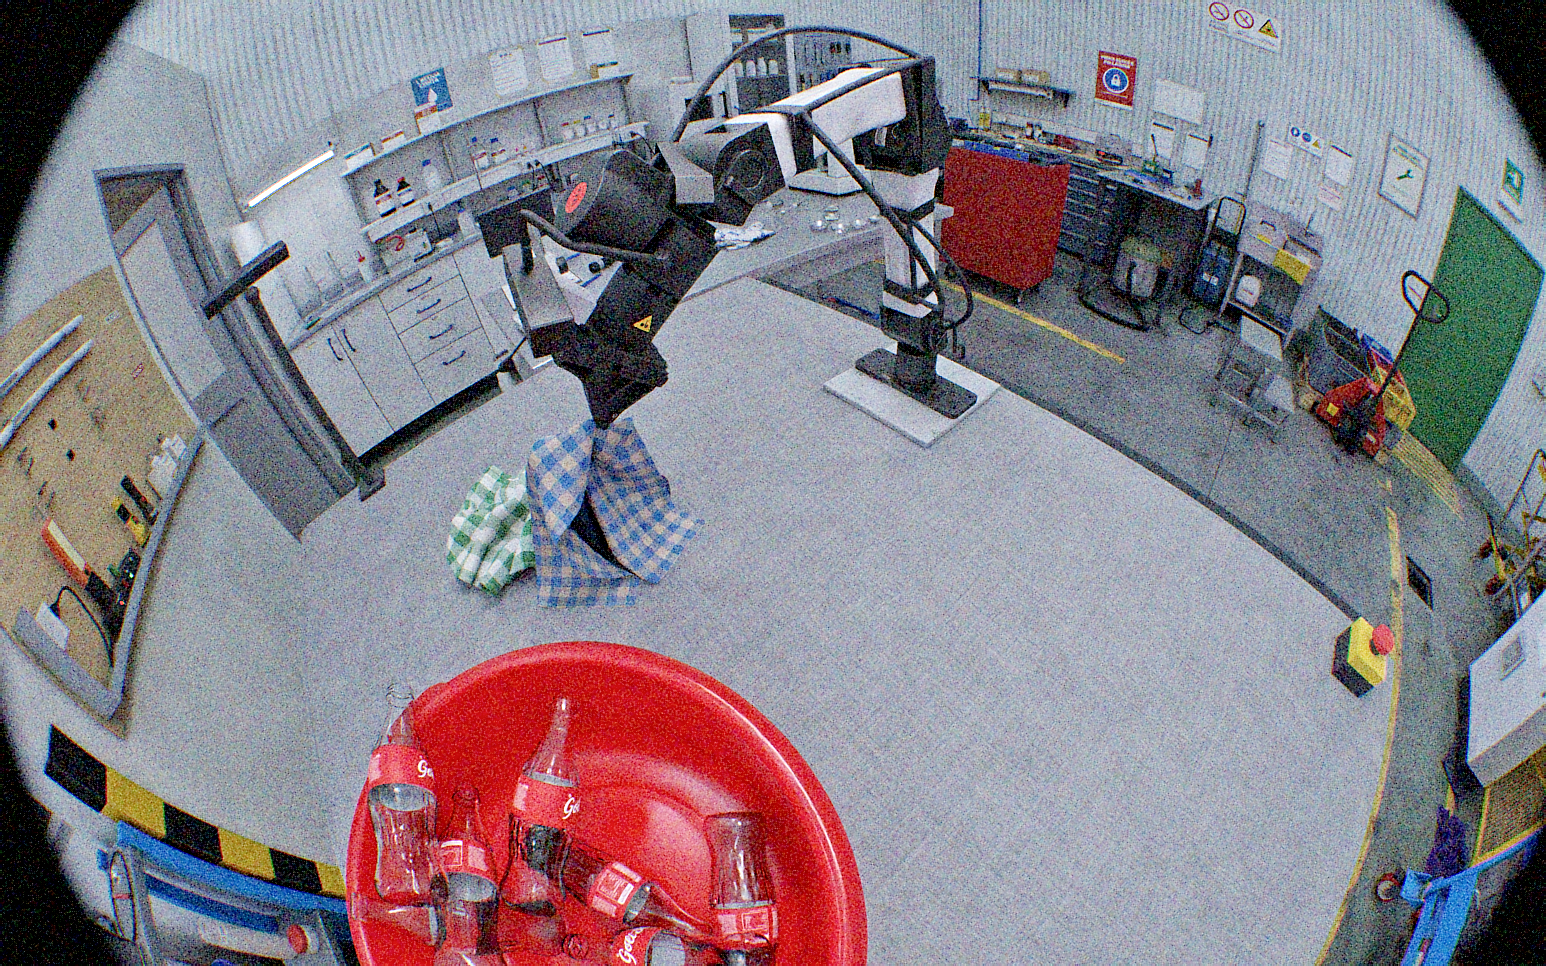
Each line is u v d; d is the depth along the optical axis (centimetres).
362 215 179.6
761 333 90.4
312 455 180.5
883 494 60.4
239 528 88.7
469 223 199.8
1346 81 93.3
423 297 197.3
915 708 42.1
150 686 31.6
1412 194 96.8
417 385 219.0
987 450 64.5
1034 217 229.9
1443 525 120.9
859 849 33.9
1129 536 52.6
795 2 261.6
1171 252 282.0
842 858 23.2
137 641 32.1
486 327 232.0
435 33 143.0
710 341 89.9
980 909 28.9
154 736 27.1
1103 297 289.1
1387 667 31.0
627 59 228.9
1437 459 156.6
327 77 115.1
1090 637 44.6
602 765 39.6
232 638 67.1
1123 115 268.1
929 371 69.3
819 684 44.6
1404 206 109.0
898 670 44.9
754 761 30.0
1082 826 32.1
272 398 150.7
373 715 41.7
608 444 45.9
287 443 163.8
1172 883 26.1
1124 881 27.7
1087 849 30.6
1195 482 168.5
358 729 40.3
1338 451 173.0
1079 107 292.9
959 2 293.1
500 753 35.8
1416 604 101.0
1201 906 23.5
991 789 36.0
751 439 69.3
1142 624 44.5
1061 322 262.1
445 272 198.9
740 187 30.3
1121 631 44.4
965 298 284.9
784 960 27.3
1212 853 26.6
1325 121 131.8
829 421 70.8
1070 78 279.3
